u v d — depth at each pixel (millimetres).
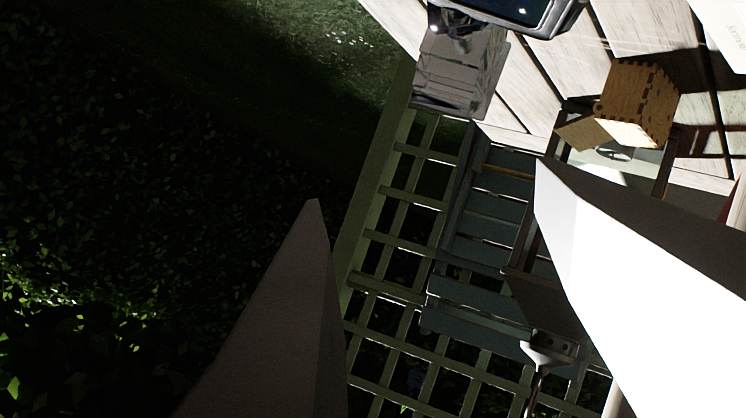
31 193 5513
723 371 86
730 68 655
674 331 93
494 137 1132
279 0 3445
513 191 2191
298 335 85
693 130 829
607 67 745
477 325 2204
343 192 9108
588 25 671
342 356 109
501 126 1066
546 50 756
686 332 91
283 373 79
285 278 97
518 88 888
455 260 2232
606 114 707
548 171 117
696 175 977
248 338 85
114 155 6271
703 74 687
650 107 701
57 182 5630
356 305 9089
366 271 9162
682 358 93
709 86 713
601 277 107
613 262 103
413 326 8847
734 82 678
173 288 7077
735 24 537
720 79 682
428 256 2373
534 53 792
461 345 8591
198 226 7090
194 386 79
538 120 980
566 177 113
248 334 86
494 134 1116
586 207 105
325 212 8687
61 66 5563
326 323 92
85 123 5803
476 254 2191
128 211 6554
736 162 879
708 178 972
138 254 6600
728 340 84
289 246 105
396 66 3812
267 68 4695
